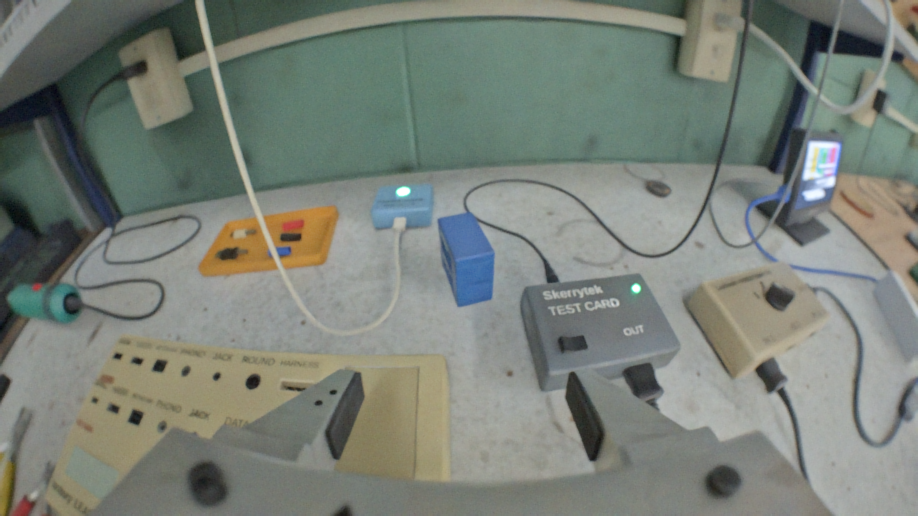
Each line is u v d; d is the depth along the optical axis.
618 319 0.186
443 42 0.319
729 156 0.410
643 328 0.178
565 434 0.161
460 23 0.306
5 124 0.163
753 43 0.287
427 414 0.140
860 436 0.089
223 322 0.239
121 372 0.148
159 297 0.263
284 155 0.394
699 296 0.199
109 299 0.261
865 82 0.255
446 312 0.240
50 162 0.295
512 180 0.382
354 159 0.406
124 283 0.280
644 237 0.290
